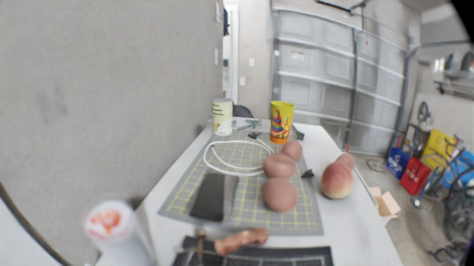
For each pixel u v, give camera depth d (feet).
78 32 0.530
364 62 5.586
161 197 1.070
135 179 1.405
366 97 6.336
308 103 7.479
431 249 1.332
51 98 0.498
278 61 6.895
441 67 2.205
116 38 0.869
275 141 1.808
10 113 0.270
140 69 1.271
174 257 0.668
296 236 0.770
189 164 1.458
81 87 0.706
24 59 0.276
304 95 7.394
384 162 6.352
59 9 0.338
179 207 0.987
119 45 0.928
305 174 1.244
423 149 4.332
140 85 1.327
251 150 1.673
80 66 0.648
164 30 1.445
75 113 0.700
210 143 1.691
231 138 1.928
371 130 6.923
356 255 0.537
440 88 2.720
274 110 1.684
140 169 1.480
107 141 1.032
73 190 0.700
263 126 2.330
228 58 7.265
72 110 0.672
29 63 0.308
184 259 0.654
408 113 5.504
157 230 0.814
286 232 0.796
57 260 0.441
